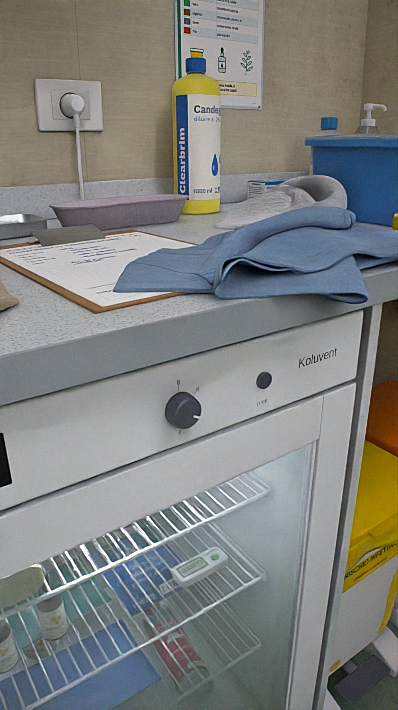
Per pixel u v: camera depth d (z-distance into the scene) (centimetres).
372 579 92.3
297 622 68.3
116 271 50.4
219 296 41.8
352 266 47.0
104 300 41.1
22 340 33.8
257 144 112.0
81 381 34.9
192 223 82.8
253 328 42.7
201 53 97.4
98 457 40.5
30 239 70.7
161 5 90.4
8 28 77.8
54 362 33.3
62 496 39.6
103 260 55.3
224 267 44.2
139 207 78.5
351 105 124.5
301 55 111.4
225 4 97.0
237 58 102.2
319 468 58.8
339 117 123.5
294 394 52.0
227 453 49.0
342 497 66.1
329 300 47.2
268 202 76.9
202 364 43.7
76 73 85.9
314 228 57.2
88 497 41.1
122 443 41.4
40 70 82.5
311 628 70.4
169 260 52.9
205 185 91.2
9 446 35.8
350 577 86.1
